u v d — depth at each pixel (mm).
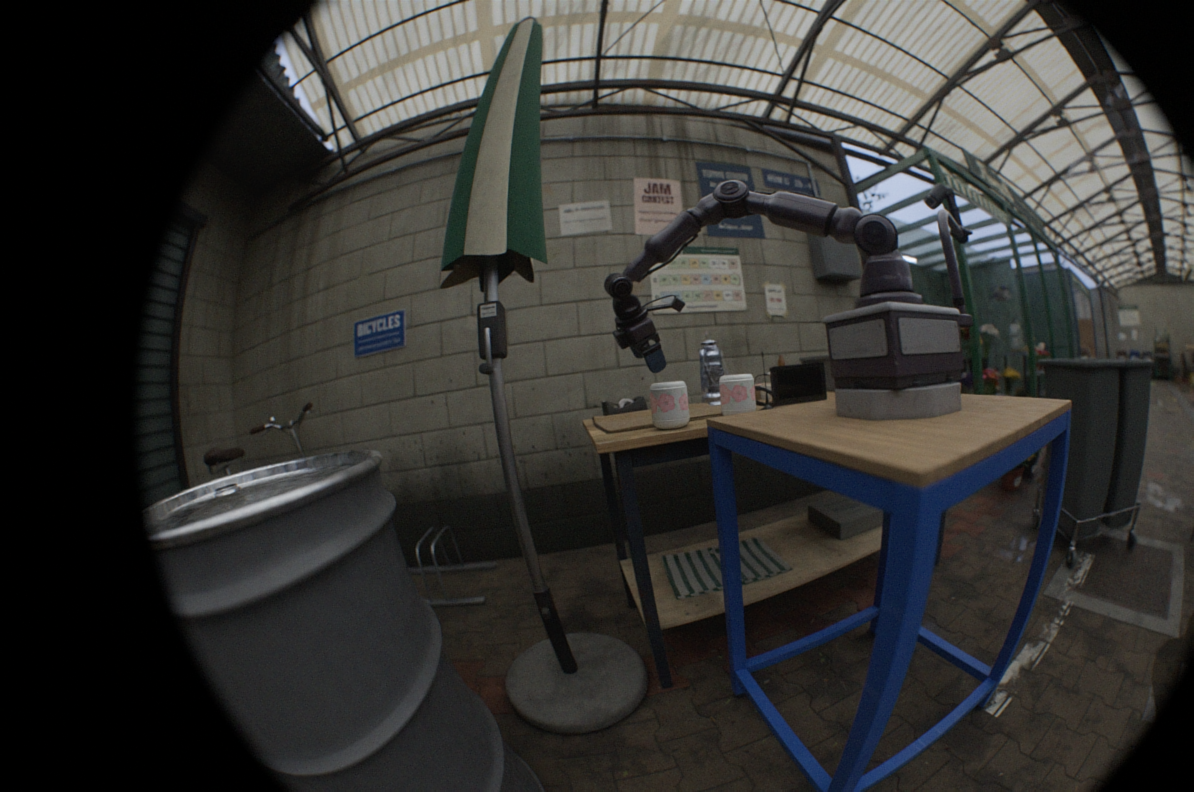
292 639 136
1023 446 334
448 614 1242
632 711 795
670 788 518
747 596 1035
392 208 1467
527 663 932
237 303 946
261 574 128
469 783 260
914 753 394
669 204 2059
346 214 1328
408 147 1299
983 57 981
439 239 1622
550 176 1805
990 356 4564
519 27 636
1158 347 3691
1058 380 1038
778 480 2420
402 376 1621
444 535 1742
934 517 272
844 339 573
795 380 1132
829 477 395
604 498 2055
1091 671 327
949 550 1374
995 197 2062
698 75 1704
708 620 1269
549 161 1789
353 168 1270
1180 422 1217
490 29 915
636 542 853
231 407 994
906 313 477
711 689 891
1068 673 396
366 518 324
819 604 1257
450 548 1755
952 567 1234
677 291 2109
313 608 183
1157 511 649
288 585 154
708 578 1165
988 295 4354
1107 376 726
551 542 1958
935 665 747
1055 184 2182
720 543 797
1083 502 833
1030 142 1699
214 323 707
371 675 222
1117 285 4839
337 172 1213
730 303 2222
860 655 913
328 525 245
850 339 558
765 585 1083
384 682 237
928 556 276
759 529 1528
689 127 2055
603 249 1958
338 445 1472
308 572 187
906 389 489
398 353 1601
